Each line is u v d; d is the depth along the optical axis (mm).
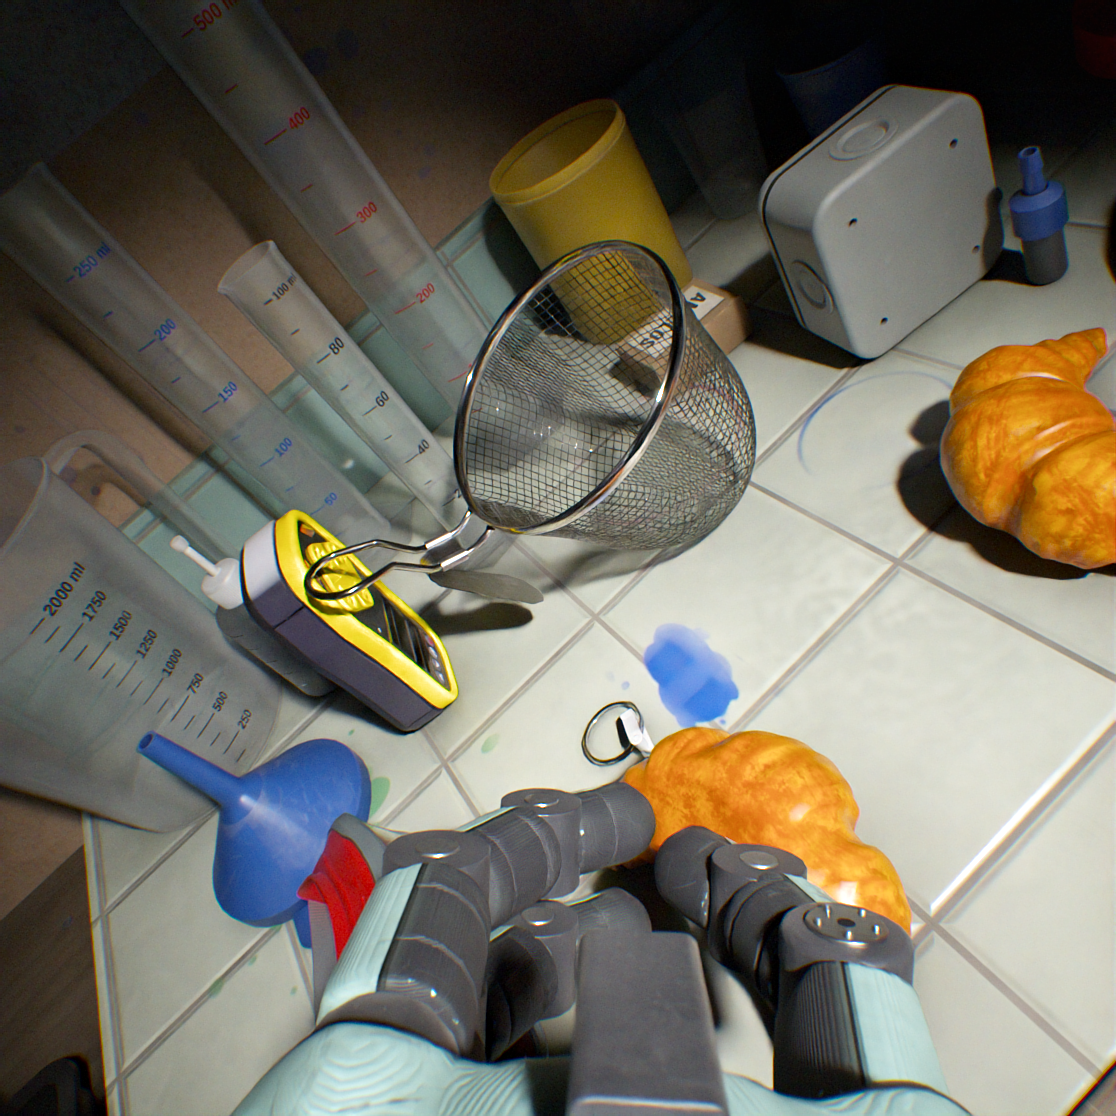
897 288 437
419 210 600
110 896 507
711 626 407
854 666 356
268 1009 398
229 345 575
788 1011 160
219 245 547
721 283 585
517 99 602
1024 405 327
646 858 331
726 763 291
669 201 681
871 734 335
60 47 468
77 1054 526
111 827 550
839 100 525
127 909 492
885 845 306
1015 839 287
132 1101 405
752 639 390
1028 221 408
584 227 538
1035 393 329
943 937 280
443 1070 106
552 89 611
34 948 611
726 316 516
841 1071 134
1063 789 289
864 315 438
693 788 297
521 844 198
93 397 547
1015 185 494
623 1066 78
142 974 454
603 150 516
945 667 336
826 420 453
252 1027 396
